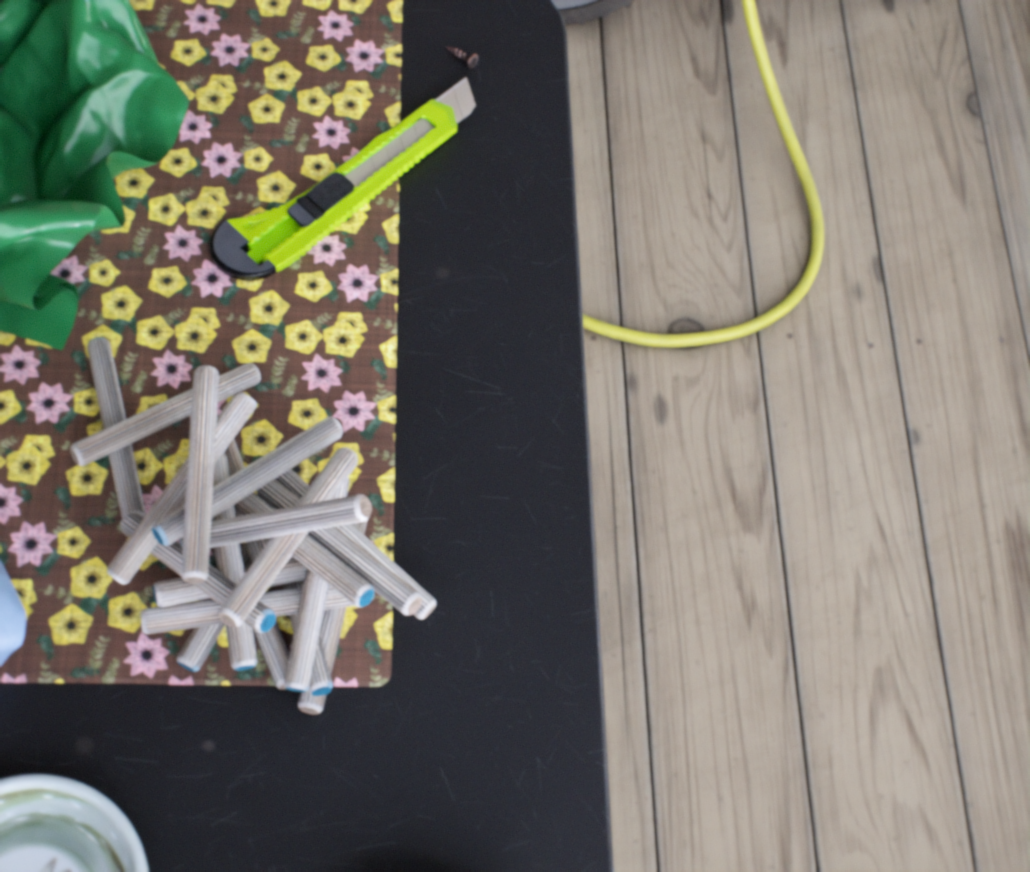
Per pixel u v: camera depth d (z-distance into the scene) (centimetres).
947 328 170.8
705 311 169.2
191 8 86.9
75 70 79.1
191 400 74.6
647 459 160.8
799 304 170.6
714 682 150.8
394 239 81.4
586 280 169.8
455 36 87.8
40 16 80.6
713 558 156.5
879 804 147.0
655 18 186.6
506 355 79.1
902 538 159.3
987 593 157.3
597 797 69.6
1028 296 173.6
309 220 80.5
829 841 145.0
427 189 83.1
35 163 81.0
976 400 167.1
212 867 66.9
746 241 174.4
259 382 77.1
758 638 153.2
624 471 160.1
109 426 74.3
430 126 84.3
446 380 78.2
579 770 70.1
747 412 164.2
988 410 166.7
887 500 161.0
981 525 160.6
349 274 80.2
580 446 77.2
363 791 68.9
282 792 68.6
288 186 82.3
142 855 64.6
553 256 81.9
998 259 175.4
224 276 79.6
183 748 69.1
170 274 79.4
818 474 161.7
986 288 173.5
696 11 187.6
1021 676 153.7
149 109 79.6
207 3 87.2
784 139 176.4
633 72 182.8
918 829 146.2
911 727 150.5
